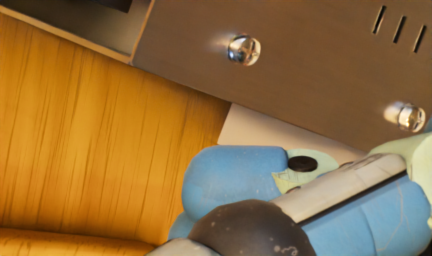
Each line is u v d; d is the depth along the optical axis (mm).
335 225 147
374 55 239
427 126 168
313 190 149
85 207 322
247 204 147
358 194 149
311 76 231
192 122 335
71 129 314
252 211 145
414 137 159
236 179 188
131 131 325
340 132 239
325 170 189
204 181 188
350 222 147
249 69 223
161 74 212
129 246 323
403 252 152
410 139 159
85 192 321
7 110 302
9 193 309
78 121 315
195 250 140
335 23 232
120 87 319
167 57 212
